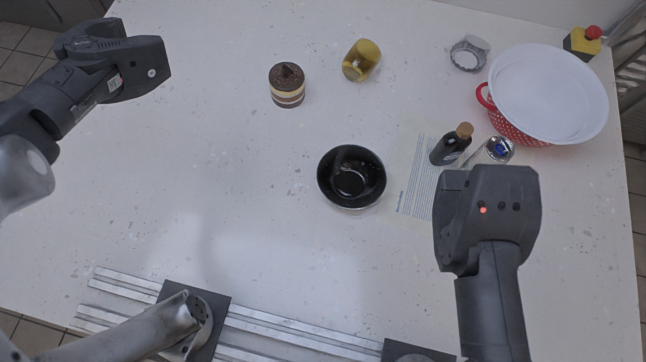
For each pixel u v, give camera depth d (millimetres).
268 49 909
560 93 823
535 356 649
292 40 923
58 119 384
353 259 709
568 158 813
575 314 680
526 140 744
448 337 658
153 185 757
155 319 453
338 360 638
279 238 721
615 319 678
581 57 913
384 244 723
